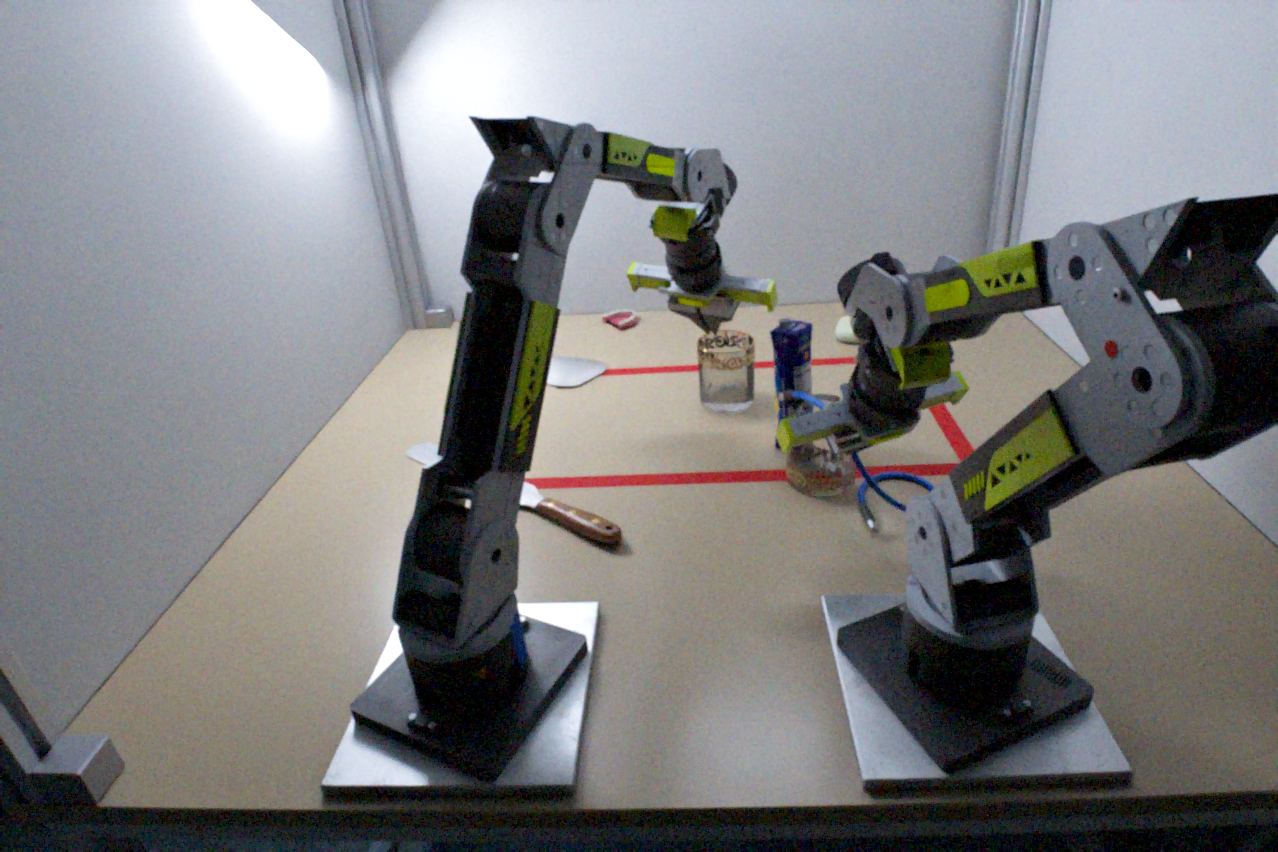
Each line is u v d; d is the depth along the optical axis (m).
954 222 1.323
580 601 0.721
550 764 0.551
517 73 1.234
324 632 0.703
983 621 0.535
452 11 1.194
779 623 0.679
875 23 1.184
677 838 0.555
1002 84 1.218
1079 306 0.356
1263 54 0.709
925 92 1.228
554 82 1.239
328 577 0.775
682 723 0.589
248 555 0.816
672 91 1.240
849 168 1.287
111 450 0.684
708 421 1.022
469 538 0.544
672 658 0.650
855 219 1.326
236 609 0.739
